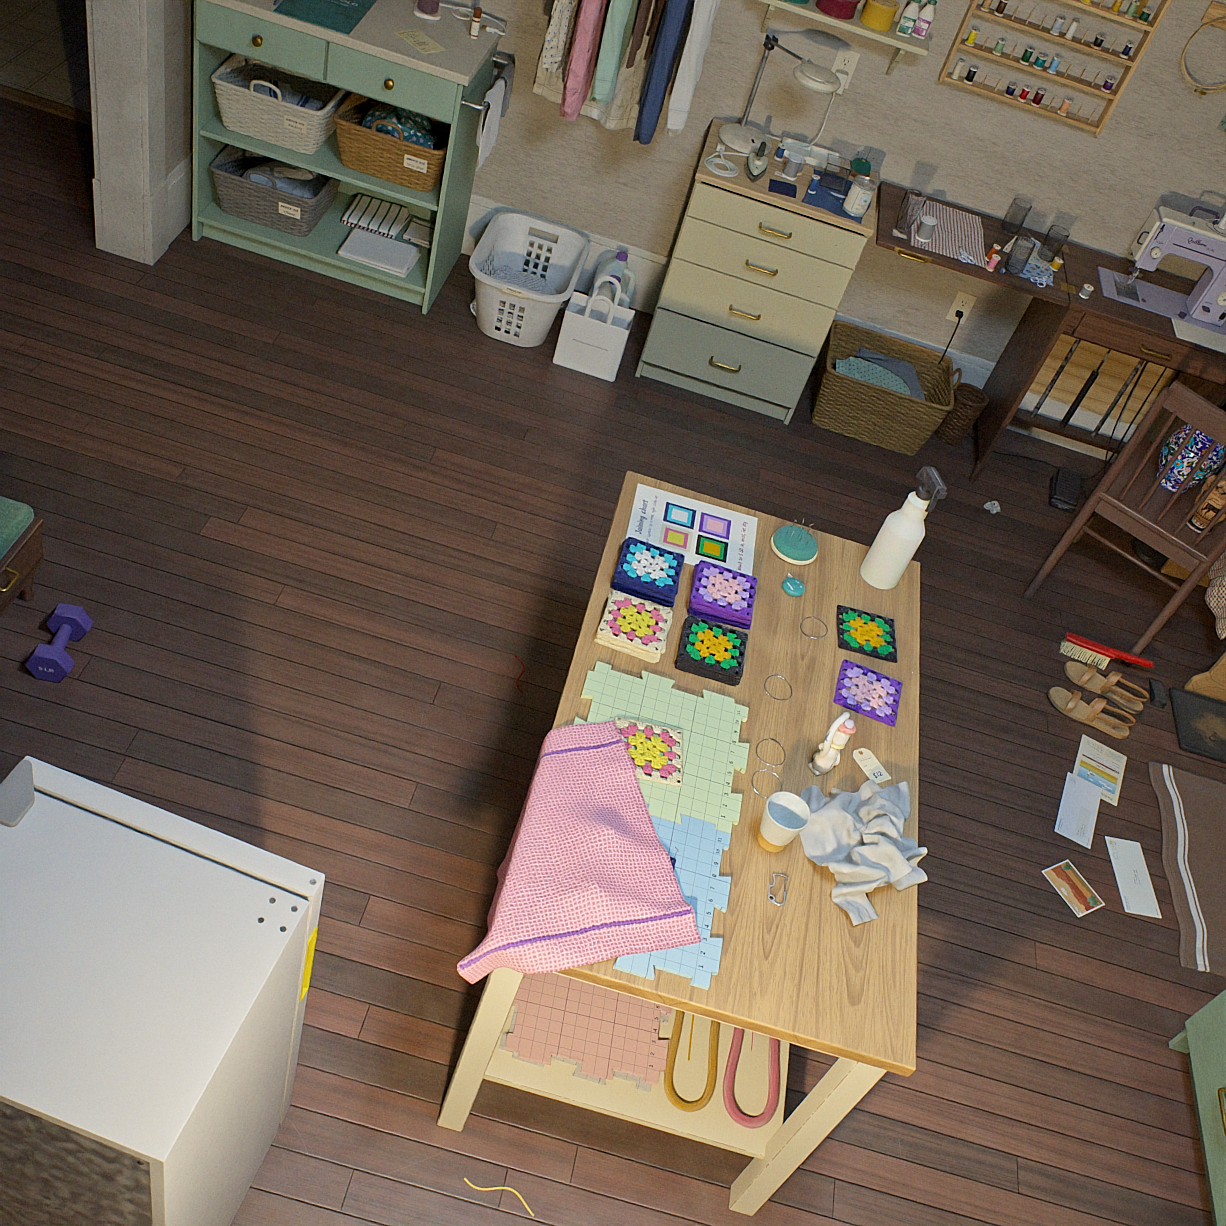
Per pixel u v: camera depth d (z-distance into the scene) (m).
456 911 2.843
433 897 2.853
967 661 3.850
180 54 3.976
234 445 3.705
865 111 4.125
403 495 3.737
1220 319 4.083
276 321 4.159
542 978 2.518
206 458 3.639
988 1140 2.781
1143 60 3.874
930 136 4.143
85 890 1.752
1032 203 4.234
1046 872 3.350
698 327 4.259
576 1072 2.412
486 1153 2.495
